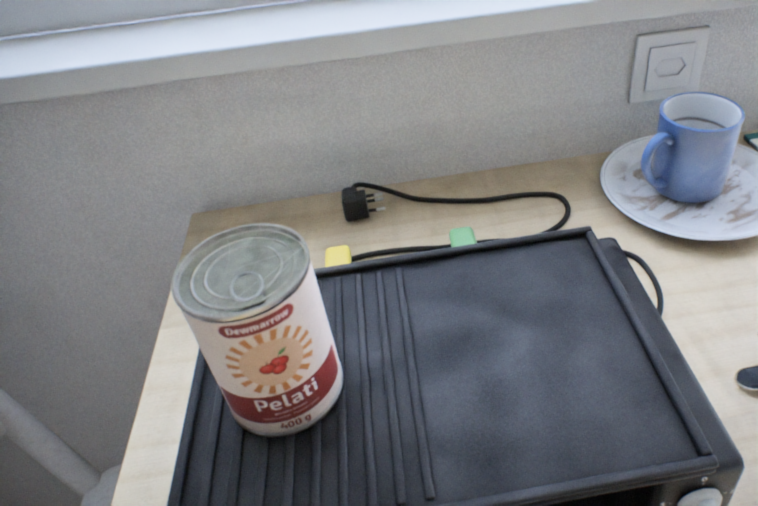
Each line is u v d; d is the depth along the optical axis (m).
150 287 0.810
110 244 0.759
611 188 0.682
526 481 0.346
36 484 1.035
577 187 0.712
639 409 0.376
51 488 1.048
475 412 0.383
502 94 0.712
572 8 0.629
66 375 0.887
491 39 0.638
